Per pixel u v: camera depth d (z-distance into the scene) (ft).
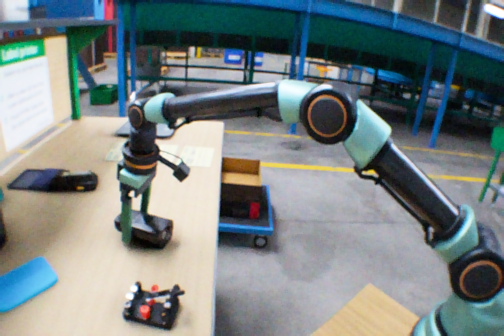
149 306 1.405
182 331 1.378
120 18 11.354
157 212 2.253
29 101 2.867
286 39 15.125
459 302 1.047
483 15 38.922
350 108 1.001
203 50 43.012
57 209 2.118
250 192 6.376
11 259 1.583
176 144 3.482
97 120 4.068
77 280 1.553
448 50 15.517
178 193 2.528
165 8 14.068
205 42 14.971
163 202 2.383
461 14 57.029
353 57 15.647
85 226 1.991
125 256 1.791
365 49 15.459
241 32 14.852
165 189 2.564
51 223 1.960
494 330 0.937
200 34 14.779
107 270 1.663
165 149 3.306
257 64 36.349
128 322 1.375
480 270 0.919
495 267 0.894
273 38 15.076
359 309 2.031
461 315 1.035
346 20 13.942
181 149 3.364
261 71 21.186
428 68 14.790
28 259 1.615
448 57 15.699
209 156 3.240
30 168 2.639
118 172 1.724
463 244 0.946
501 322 0.927
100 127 3.815
